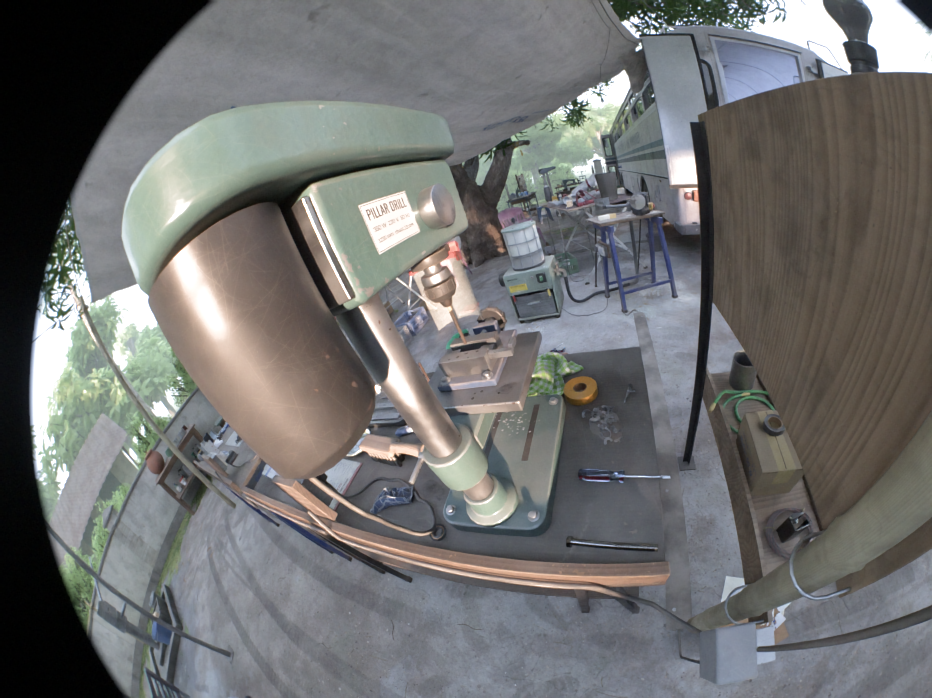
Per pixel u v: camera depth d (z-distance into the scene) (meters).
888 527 0.119
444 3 0.357
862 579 0.170
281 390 0.120
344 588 1.134
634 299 2.639
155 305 0.050
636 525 0.415
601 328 2.375
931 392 0.110
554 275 2.513
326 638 0.903
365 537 0.432
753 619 0.441
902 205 0.094
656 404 1.635
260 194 0.084
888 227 0.123
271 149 0.069
